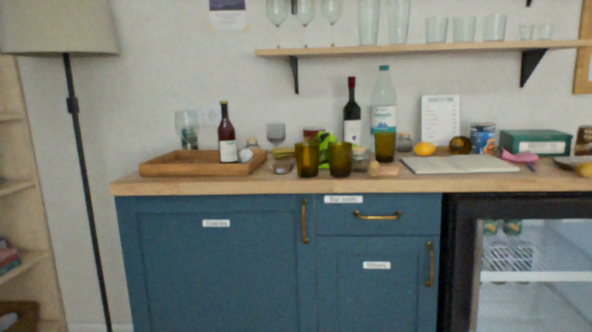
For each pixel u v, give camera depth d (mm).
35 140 1747
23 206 1778
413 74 1609
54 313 1898
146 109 1693
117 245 1844
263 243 1241
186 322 1318
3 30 1264
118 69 1659
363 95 1637
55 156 1759
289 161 1383
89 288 1903
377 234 1208
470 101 1623
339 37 1589
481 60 1585
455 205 1127
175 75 1654
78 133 1474
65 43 1267
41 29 1240
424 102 1552
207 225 1235
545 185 1129
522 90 1604
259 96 1657
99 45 1346
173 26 1610
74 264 1878
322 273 1246
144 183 1185
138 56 1643
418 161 1342
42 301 1886
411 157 1412
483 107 1626
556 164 1264
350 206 1192
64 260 1875
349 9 1564
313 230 1215
